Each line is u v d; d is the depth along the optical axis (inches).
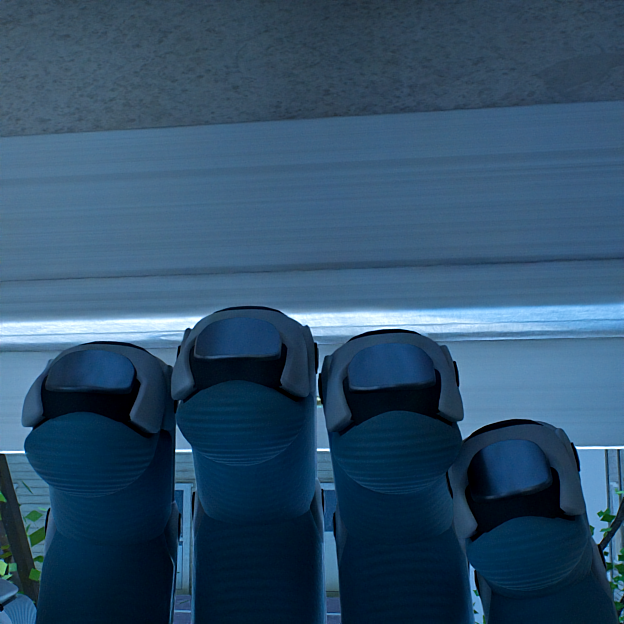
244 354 3.93
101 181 25.72
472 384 26.59
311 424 5.00
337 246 24.51
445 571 5.02
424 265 23.14
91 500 4.87
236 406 3.92
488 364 26.60
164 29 26.81
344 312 23.11
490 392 26.49
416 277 22.82
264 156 25.12
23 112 27.13
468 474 3.87
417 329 25.20
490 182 24.13
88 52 27.07
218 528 5.30
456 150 24.37
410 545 5.04
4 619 5.38
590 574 4.73
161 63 26.69
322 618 5.24
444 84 25.38
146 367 4.41
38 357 28.63
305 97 25.92
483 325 24.59
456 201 24.19
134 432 4.04
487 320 23.83
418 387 3.77
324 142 24.92
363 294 22.96
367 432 3.78
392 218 24.39
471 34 25.45
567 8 25.15
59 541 5.19
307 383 4.14
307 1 26.27
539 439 4.09
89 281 24.13
